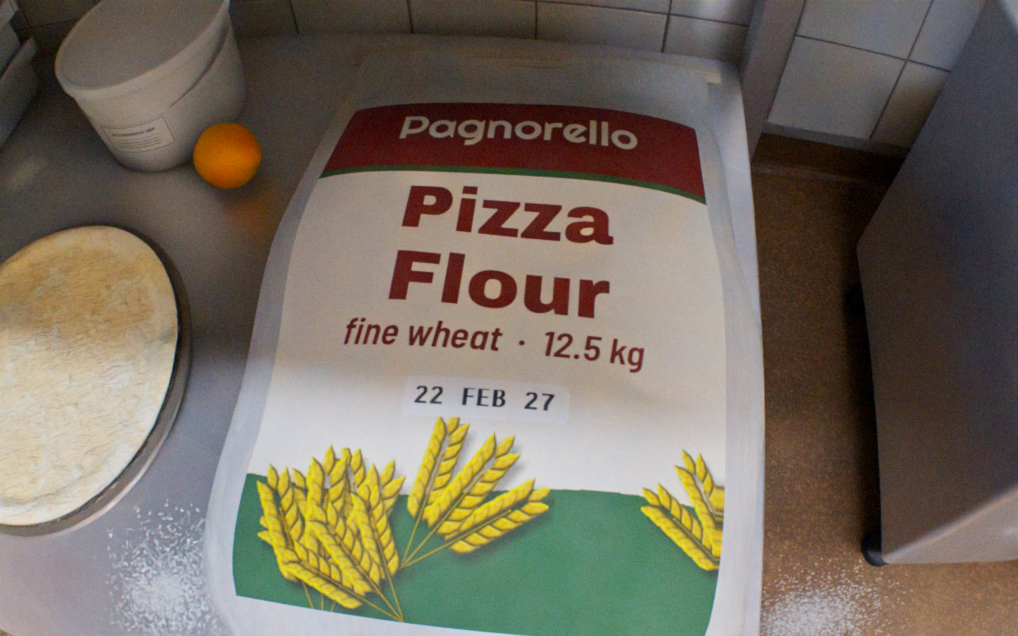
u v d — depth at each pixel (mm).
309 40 788
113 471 513
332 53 774
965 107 521
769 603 676
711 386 458
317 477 427
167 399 563
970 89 510
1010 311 448
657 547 402
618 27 784
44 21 802
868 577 682
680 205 523
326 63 766
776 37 678
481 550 400
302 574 398
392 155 540
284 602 393
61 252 623
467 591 391
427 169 530
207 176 638
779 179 938
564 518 405
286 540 407
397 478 422
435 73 667
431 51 695
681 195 529
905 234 652
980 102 494
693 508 416
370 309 472
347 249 496
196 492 531
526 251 499
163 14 620
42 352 569
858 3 686
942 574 677
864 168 915
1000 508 442
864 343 818
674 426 438
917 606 662
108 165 703
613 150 538
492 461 421
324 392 454
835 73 783
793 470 744
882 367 687
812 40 749
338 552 402
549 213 512
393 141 549
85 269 612
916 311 617
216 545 419
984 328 486
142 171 694
